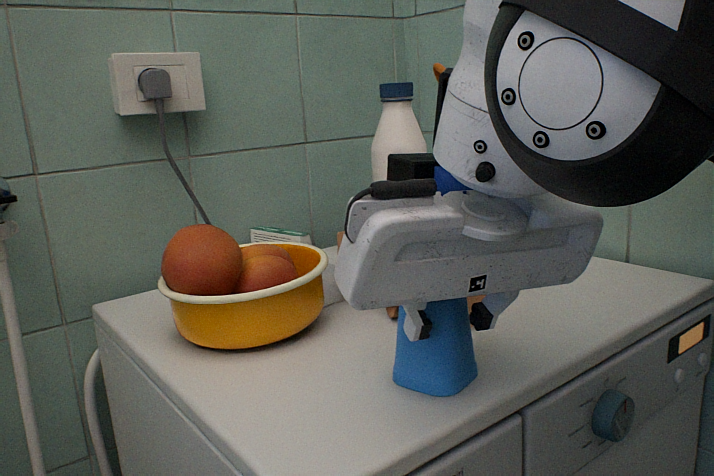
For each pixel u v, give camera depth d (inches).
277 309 22.02
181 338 24.25
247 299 21.15
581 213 16.11
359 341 22.93
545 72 8.26
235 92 34.50
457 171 14.23
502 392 18.46
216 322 21.75
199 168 33.91
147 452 25.34
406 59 41.93
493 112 9.41
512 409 18.54
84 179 30.19
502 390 18.58
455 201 16.31
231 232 35.80
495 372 19.78
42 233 29.37
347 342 22.91
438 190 17.36
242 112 34.98
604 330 22.56
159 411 22.27
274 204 37.34
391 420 17.26
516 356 20.85
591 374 21.29
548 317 24.15
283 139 36.97
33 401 30.35
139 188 31.98
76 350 31.28
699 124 7.64
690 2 7.10
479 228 15.18
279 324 22.20
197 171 33.87
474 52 13.20
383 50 40.69
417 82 41.51
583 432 21.48
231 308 21.52
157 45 31.34
